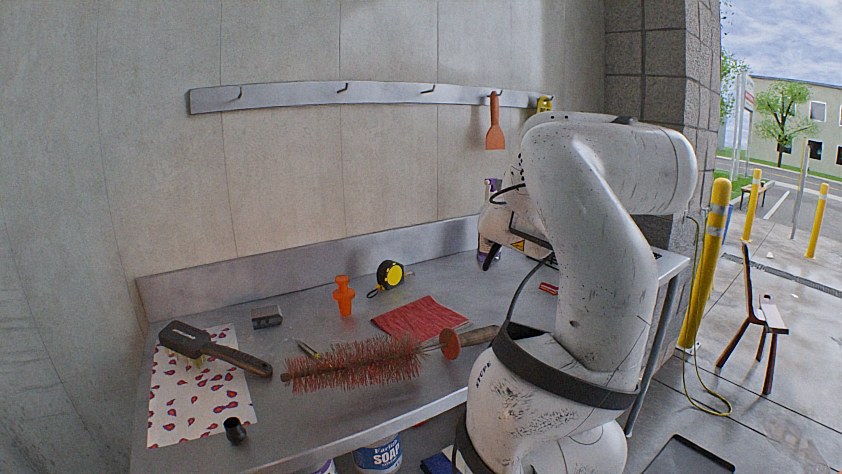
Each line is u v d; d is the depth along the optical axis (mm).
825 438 1037
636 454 1310
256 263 872
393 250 1096
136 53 593
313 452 463
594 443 307
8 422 492
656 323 1563
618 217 242
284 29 777
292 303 888
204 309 815
